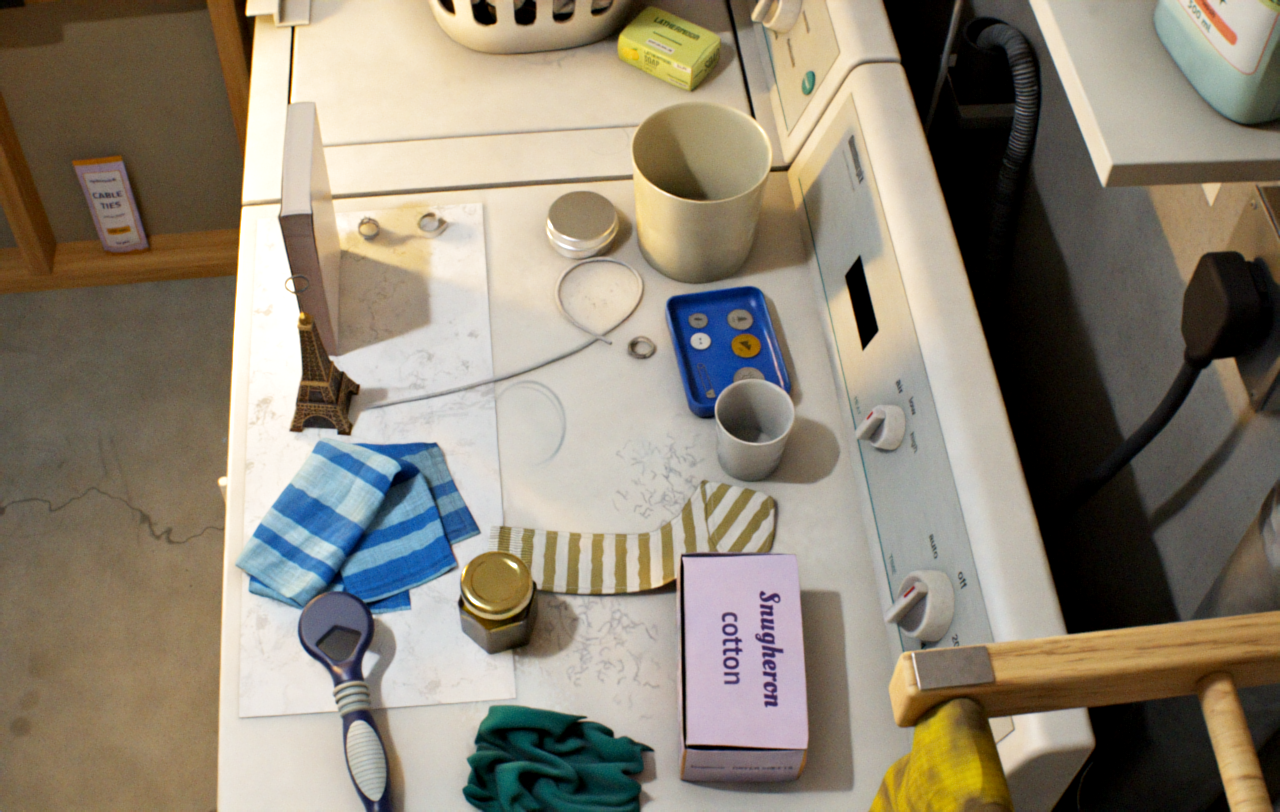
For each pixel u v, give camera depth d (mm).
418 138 1571
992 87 1660
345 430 1360
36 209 2522
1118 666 529
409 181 1536
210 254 2630
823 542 1314
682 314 1443
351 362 1407
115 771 2140
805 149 1521
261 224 1499
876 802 604
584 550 1302
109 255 2626
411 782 1185
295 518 1295
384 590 1272
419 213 1510
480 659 1244
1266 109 777
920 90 2081
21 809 2101
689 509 1326
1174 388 1166
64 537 2353
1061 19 830
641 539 1309
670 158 1481
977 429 1212
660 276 1473
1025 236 1710
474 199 1524
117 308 2609
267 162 1548
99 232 2577
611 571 1290
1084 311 1549
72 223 2607
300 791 1177
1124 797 1243
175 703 2203
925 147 1386
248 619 1258
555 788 1167
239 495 1327
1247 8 737
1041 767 1084
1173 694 548
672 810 1177
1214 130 785
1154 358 1383
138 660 2240
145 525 2370
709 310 1447
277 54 1638
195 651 2251
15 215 2470
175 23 2287
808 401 1396
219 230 2661
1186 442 1326
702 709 1161
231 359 2553
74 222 2605
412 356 1412
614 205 1523
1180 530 1350
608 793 1176
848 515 1329
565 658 1248
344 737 1173
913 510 1251
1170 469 1364
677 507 1330
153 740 2169
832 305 1427
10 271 2603
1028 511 1170
